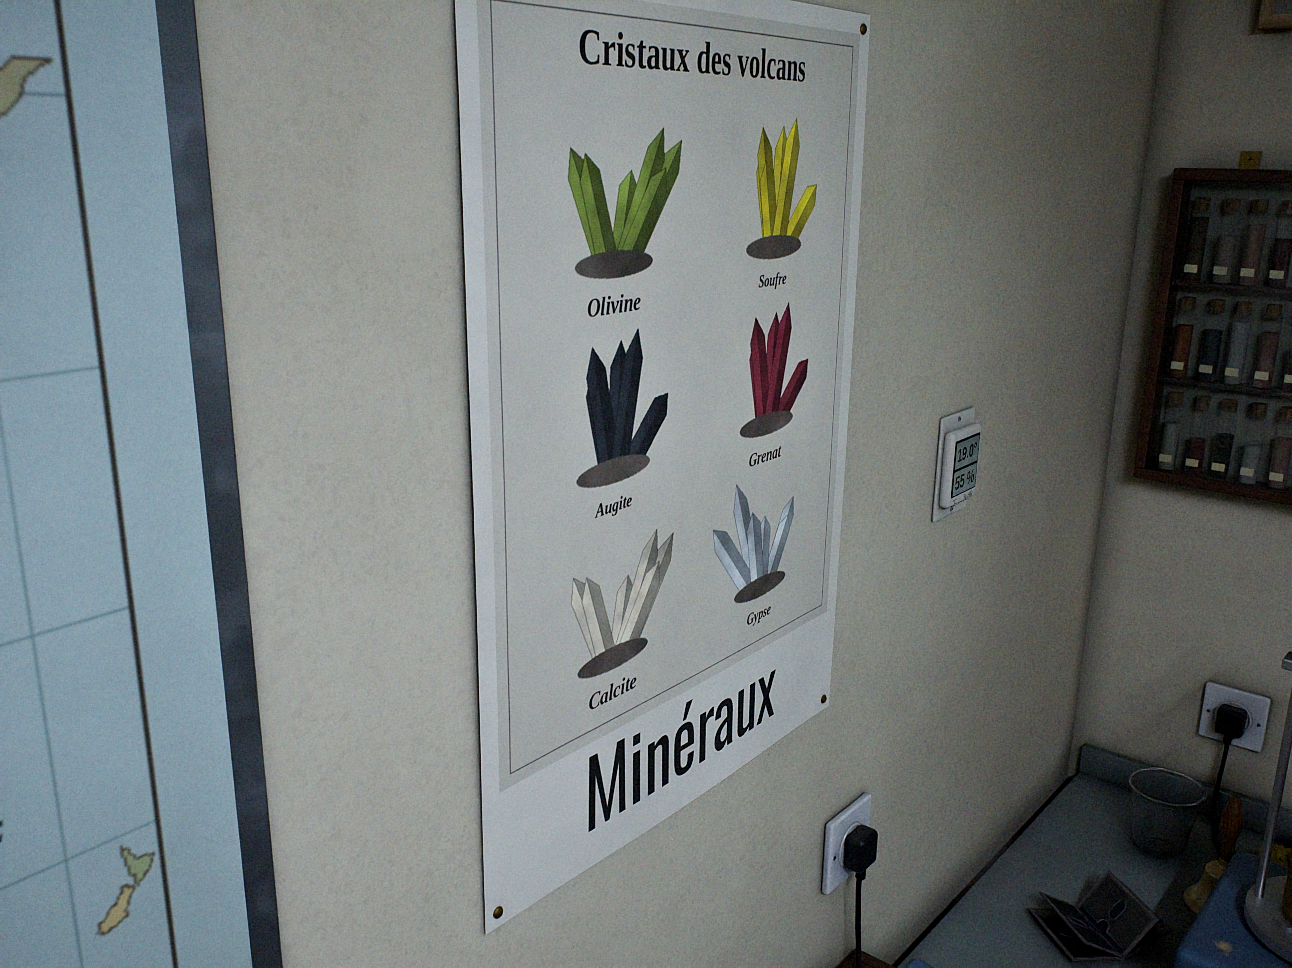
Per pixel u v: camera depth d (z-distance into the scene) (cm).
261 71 56.8
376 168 62.9
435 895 77.4
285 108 58.1
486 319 70.6
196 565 58.2
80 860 56.4
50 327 50.6
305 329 61.4
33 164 48.8
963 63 112.3
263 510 61.5
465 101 66.3
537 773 82.6
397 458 67.8
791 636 107.0
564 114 72.4
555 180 72.9
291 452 62.2
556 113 71.9
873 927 135.6
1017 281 132.2
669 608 91.1
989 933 143.9
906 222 109.6
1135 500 168.4
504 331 72.0
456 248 68.3
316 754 67.4
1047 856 159.7
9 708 52.3
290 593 63.9
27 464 50.9
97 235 51.4
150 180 52.7
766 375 95.4
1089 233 146.7
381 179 63.3
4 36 47.0
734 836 106.6
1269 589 159.2
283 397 61.2
